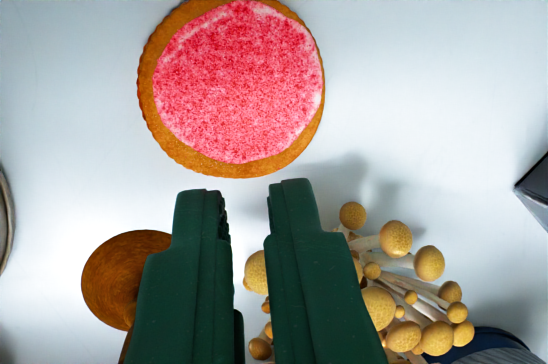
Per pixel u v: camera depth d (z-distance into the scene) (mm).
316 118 207
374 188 238
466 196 254
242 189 220
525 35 230
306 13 200
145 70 181
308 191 105
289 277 82
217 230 95
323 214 236
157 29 179
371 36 211
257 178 220
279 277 82
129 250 209
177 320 74
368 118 224
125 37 186
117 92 192
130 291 207
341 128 222
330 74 212
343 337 69
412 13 212
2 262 196
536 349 311
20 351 220
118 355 234
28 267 207
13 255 204
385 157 233
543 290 294
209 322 74
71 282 215
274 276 83
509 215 266
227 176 205
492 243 270
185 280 81
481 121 240
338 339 69
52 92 186
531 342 307
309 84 199
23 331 217
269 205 106
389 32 212
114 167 202
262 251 196
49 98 187
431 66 223
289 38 190
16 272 207
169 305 77
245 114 195
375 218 244
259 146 202
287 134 204
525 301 293
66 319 220
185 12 177
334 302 76
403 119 229
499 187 258
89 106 191
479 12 220
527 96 242
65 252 209
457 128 238
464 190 252
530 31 230
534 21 229
